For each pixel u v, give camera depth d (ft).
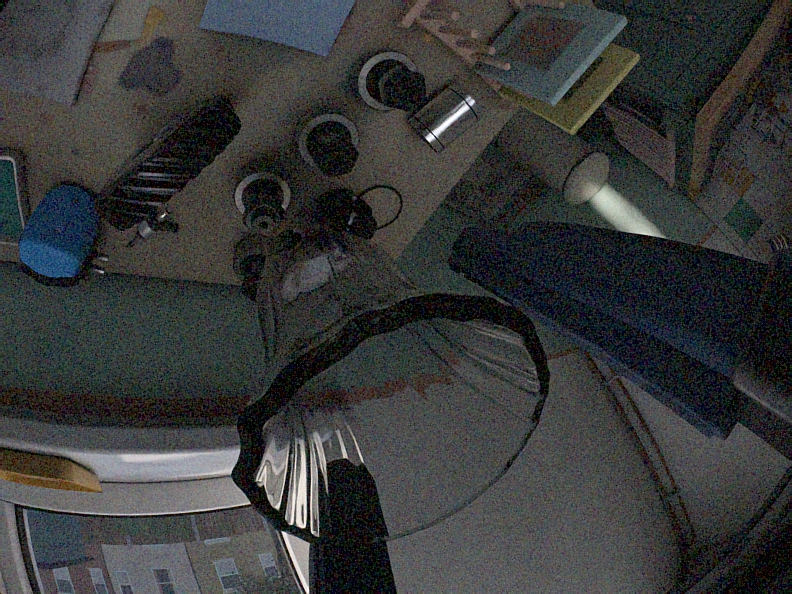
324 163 0.700
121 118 0.439
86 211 0.490
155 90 0.448
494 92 0.899
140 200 0.375
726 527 1.448
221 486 1.022
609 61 0.520
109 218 0.384
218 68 0.505
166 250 0.875
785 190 1.339
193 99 0.538
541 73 0.560
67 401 0.448
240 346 1.061
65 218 0.406
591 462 2.017
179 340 0.893
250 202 0.715
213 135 0.433
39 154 0.292
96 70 0.275
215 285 1.160
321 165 0.705
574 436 2.141
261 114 0.685
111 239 0.693
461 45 0.643
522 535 1.141
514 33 0.610
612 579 1.103
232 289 1.211
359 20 0.551
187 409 0.762
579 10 0.430
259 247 0.995
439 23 0.591
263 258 1.033
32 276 0.347
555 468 1.689
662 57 1.492
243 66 0.538
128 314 0.788
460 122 0.812
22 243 0.274
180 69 0.445
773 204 1.559
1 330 0.297
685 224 2.754
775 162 1.382
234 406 0.887
